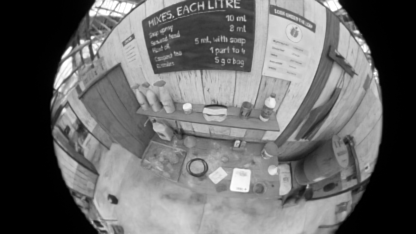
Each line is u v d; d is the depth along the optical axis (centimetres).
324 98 42.3
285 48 32.6
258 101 62.0
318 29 14.6
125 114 68.6
